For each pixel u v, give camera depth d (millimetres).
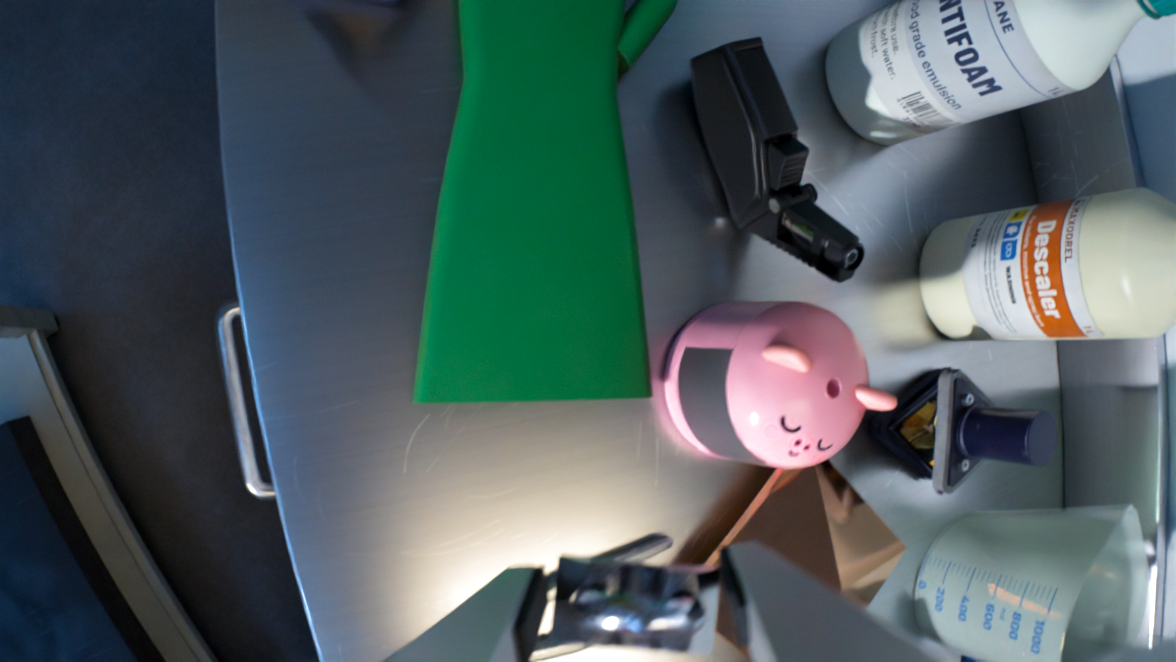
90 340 1050
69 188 1037
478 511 363
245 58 327
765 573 130
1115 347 469
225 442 1129
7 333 813
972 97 354
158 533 1079
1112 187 449
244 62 327
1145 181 436
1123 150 432
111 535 923
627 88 397
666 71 405
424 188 358
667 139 404
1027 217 385
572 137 363
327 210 341
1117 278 316
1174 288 296
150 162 1091
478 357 350
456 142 347
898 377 458
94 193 1055
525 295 357
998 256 396
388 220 351
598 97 367
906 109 397
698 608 128
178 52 1106
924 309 468
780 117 365
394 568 347
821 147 441
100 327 1057
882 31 388
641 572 146
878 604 451
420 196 357
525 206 357
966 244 424
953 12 332
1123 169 436
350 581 339
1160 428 434
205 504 1112
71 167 1038
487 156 349
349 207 345
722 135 386
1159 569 439
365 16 348
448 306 345
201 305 1122
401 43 355
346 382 343
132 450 1071
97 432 1049
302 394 335
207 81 1126
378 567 344
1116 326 332
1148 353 439
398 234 353
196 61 1118
